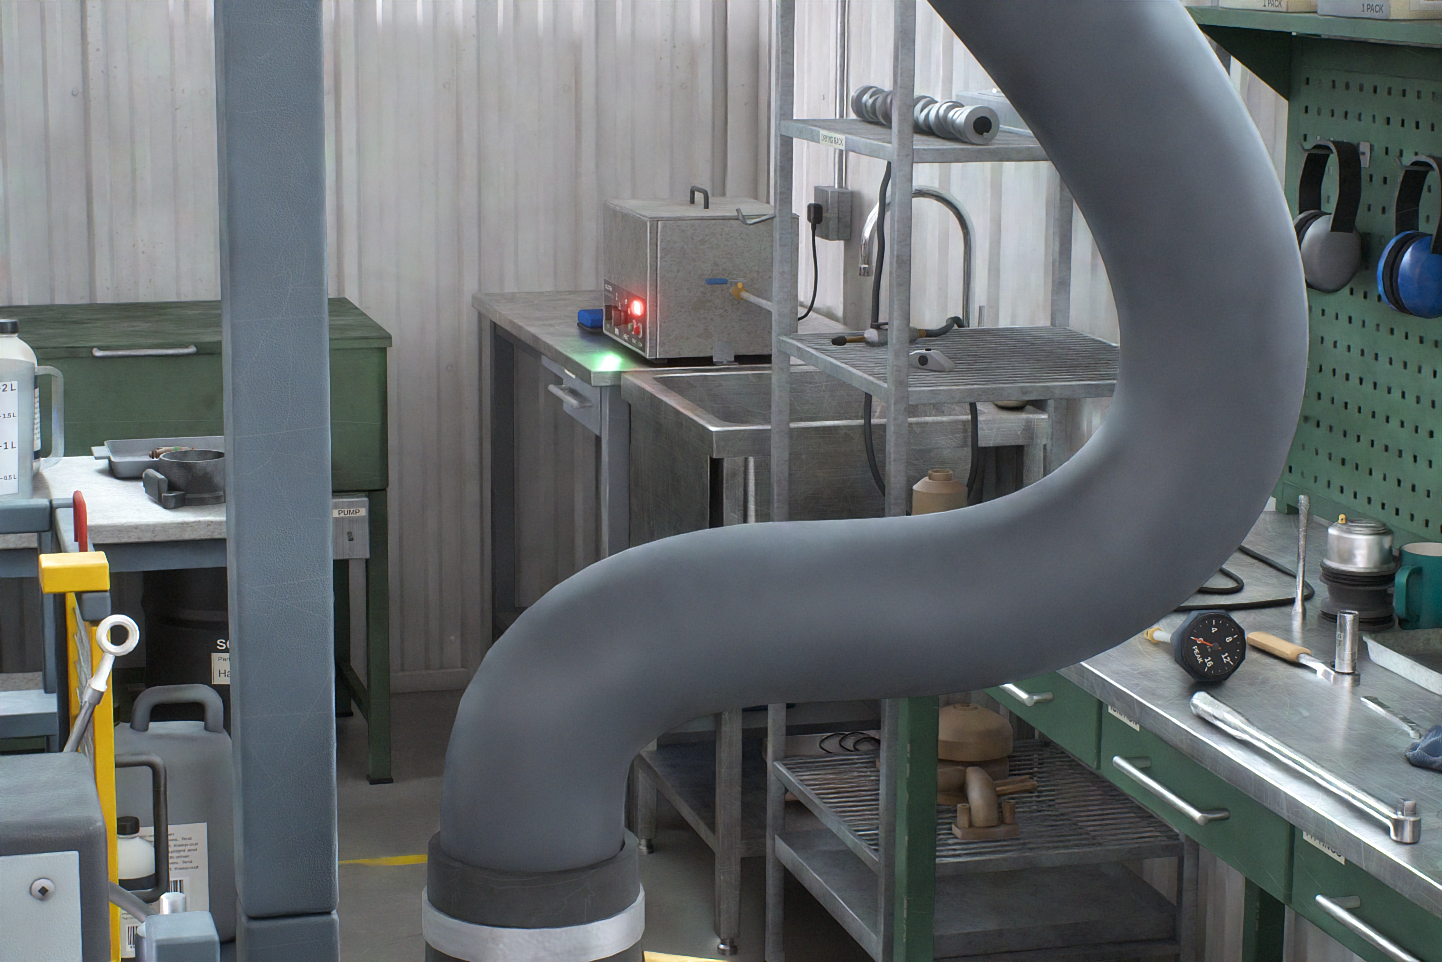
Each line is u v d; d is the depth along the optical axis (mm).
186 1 6238
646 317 5440
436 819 5706
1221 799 3049
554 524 6664
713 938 5055
